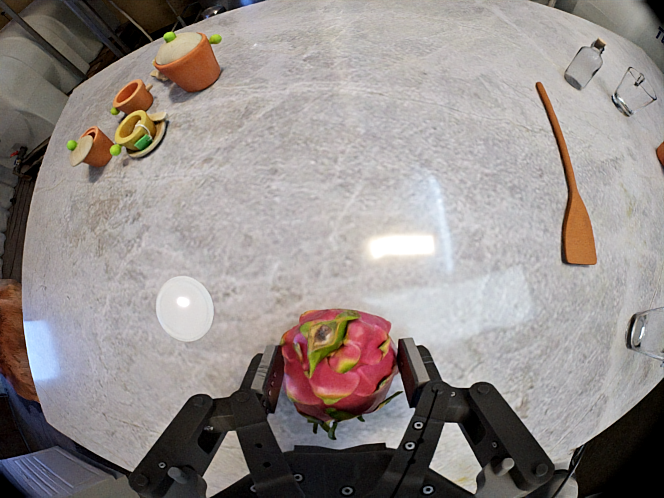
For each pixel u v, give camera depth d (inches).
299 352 4.66
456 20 10.79
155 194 10.41
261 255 8.86
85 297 9.80
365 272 8.15
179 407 7.75
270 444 2.47
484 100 9.06
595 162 7.37
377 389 4.56
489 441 2.16
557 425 4.90
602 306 5.92
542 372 5.95
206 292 8.76
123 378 8.40
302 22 12.30
